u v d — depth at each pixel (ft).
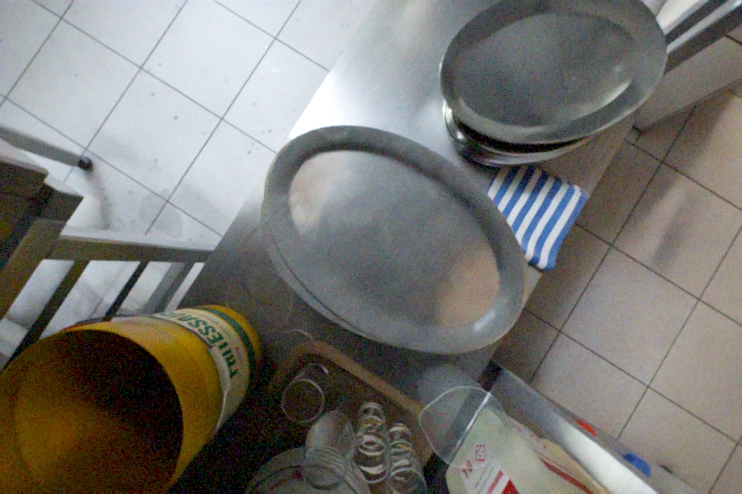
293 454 1.610
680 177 2.459
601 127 1.540
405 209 1.578
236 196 2.466
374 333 1.515
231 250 1.788
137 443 1.399
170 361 1.030
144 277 2.440
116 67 2.516
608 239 2.439
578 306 2.418
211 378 1.191
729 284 2.420
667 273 2.426
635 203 2.451
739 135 2.471
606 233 2.441
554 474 1.171
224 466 1.665
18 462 1.060
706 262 2.429
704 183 2.456
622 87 1.598
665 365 2.395
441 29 1.841
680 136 2.473
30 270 1.027
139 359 1.627
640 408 2.382
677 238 2.438
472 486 1.445
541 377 2.395
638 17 1.578
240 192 2.467
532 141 1.530
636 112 1.814
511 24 1.597
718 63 1.791
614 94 1.596
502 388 1.659
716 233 2.438
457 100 1.558
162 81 2.515
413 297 1.569
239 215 1.797
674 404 2.382
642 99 1.550
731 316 2.409
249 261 1.785
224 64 2.513
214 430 1.253
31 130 2.495
